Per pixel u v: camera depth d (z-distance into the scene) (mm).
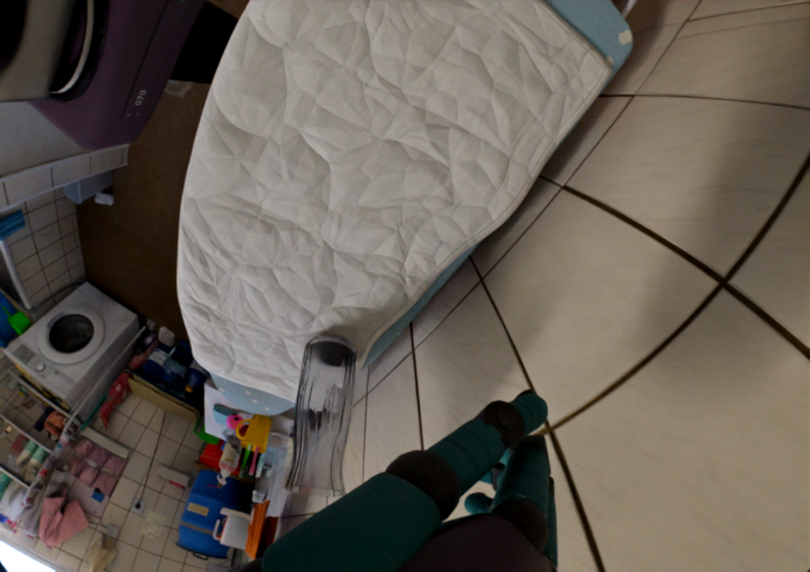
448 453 61
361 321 342
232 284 299
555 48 172
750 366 62
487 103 207
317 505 389
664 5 162
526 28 163
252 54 158
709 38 106
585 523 94
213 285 296
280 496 631
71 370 776
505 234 325
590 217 210
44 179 411
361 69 185
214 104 177
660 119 159
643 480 84
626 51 165
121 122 142
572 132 279
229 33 336
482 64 186
